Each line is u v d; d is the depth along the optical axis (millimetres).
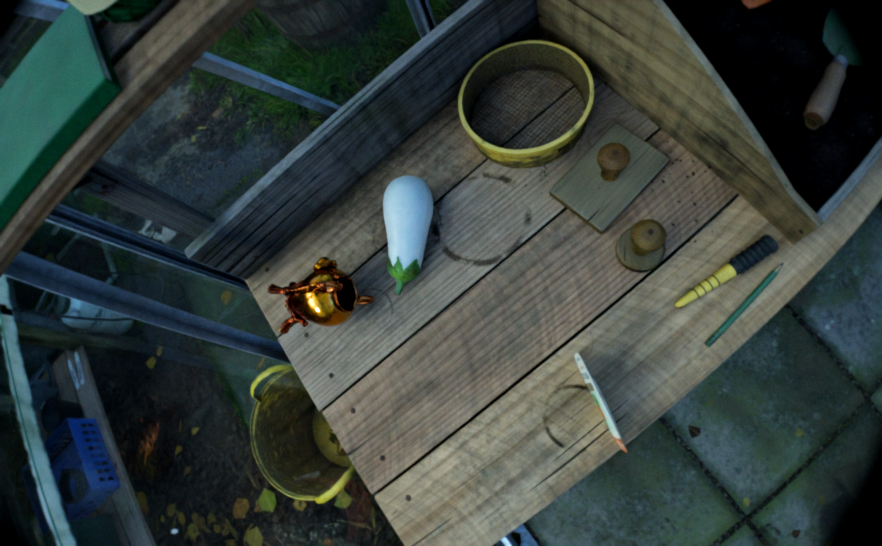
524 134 657
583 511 1233
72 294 436
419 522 560
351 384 638
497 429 562
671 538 1144
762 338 1204
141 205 520
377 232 689
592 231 591
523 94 675
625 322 550
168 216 560
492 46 664
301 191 657
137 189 500
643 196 582
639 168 577
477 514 542
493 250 625
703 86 465
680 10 578
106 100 250
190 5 254
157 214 546
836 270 1178
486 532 533
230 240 642
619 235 579
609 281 568
